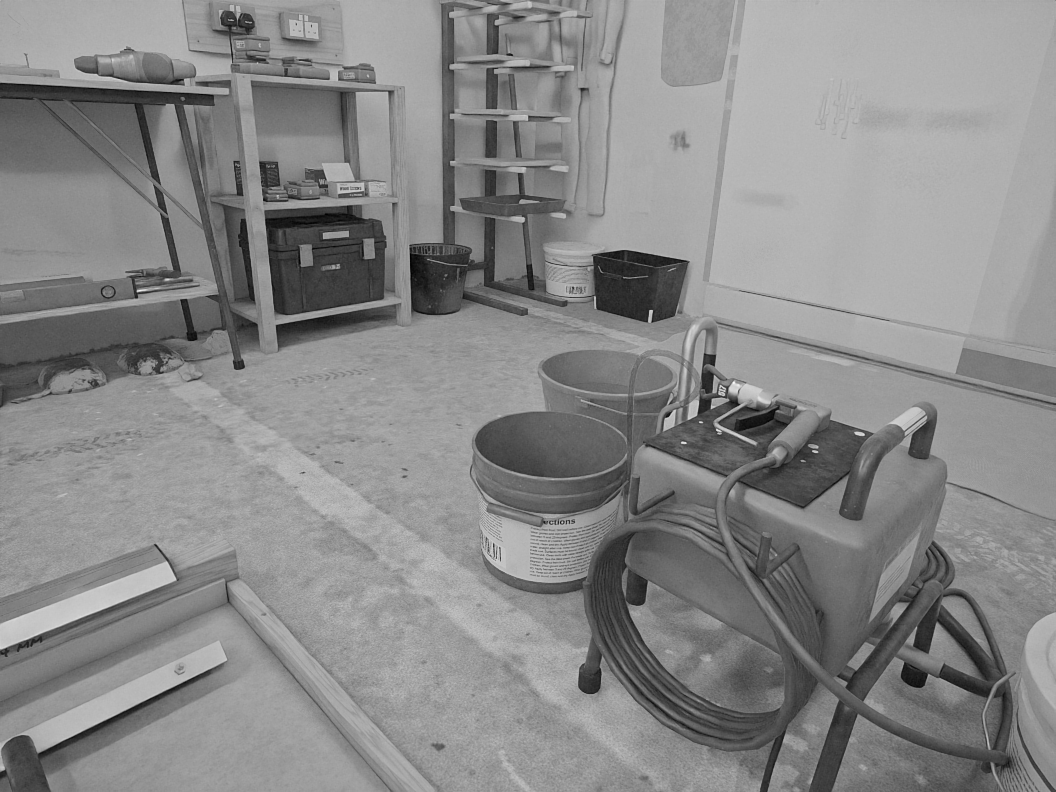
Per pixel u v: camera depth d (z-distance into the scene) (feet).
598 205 10.717
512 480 3.704
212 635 3.562
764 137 8.697
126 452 5.479
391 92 8.107
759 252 9.097
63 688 3.203
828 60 7.954
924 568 4.290
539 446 4.546
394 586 4.007
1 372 7.050
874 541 2.310
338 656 3.469
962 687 3.175
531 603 3.904
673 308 9.943
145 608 3.514
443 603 3.879
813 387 7.410
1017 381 7.293
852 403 7.001
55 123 6.905
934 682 3.435
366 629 3.660
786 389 7.324
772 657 3.563
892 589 2.695
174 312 8.217
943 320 7.718
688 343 3.611
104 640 3.383
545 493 3.673
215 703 3.150
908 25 7.312
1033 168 6.834
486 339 8.690
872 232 8.040
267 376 7.192
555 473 4.601
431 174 10.235
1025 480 5.523
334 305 8.386
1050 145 6.699
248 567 4.131
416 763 2.904
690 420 3.106
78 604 3.255
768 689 3.356
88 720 2.878
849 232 8.224
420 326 9.147
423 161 10.073
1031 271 7.038
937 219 7.533
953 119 7.218
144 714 3.080
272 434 5.878
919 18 7.227
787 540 2.445
